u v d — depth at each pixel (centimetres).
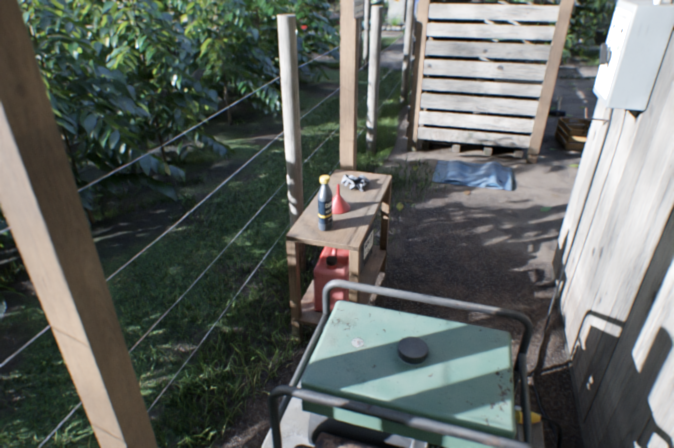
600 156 190.5
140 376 208.7
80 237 79.7
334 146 461.5
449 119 427.2
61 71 281.9
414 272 277.8
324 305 151.2
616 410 152.4
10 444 179.5
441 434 108.6
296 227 201.1
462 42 392.8
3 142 66.3
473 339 127.2
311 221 205.7
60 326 85.1
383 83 705.5
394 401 109.5
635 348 145.0
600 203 201.0
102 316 87.6
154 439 110.5
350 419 115.8
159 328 235.9
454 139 434.9
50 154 71.5
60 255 76.1
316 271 210.2
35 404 195.7
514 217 336.7
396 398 110.2
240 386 195.0
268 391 201.4
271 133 502.7
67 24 256.6
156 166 318.8
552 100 616.8
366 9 748.4
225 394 199.8
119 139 296.5
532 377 205.7
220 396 198.9
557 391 200.7
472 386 113.2
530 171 409.9
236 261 284.0
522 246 302.5
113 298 257.2
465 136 430.5
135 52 352.9
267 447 151.6
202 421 188.1
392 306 250.6
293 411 163.7
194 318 237.8
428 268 281.4
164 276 273.1
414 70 415.1
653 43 154.0
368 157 440.0
